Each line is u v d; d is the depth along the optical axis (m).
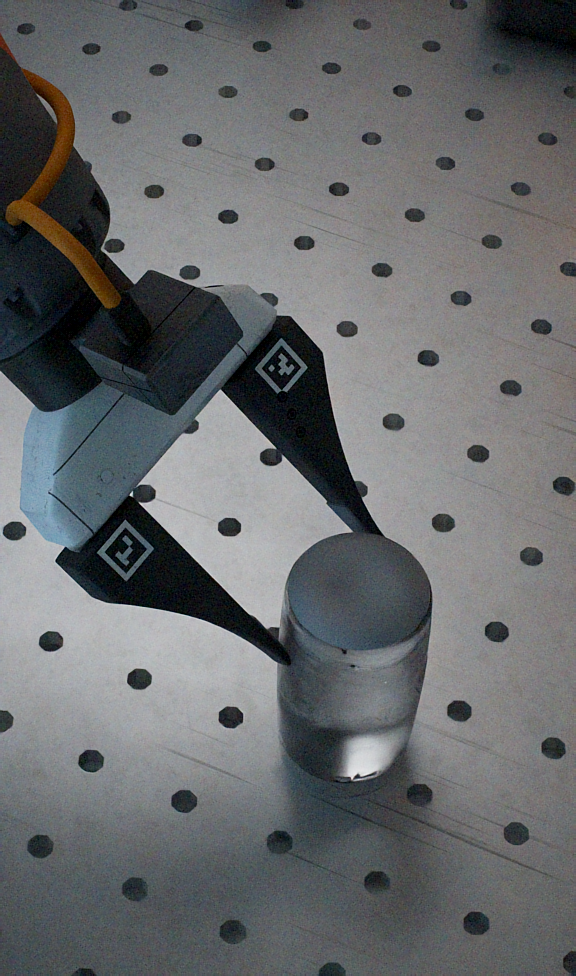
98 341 0.684
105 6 1.237
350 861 0.864
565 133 1.172
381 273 1.104
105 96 1.181
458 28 1.233
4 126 0.685
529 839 0.873
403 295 1.082
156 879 0.855
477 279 1.092
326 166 1.146
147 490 0.998
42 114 0.710
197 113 1.173
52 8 1.235
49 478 0.742
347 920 0.845
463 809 0.882
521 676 0.928
